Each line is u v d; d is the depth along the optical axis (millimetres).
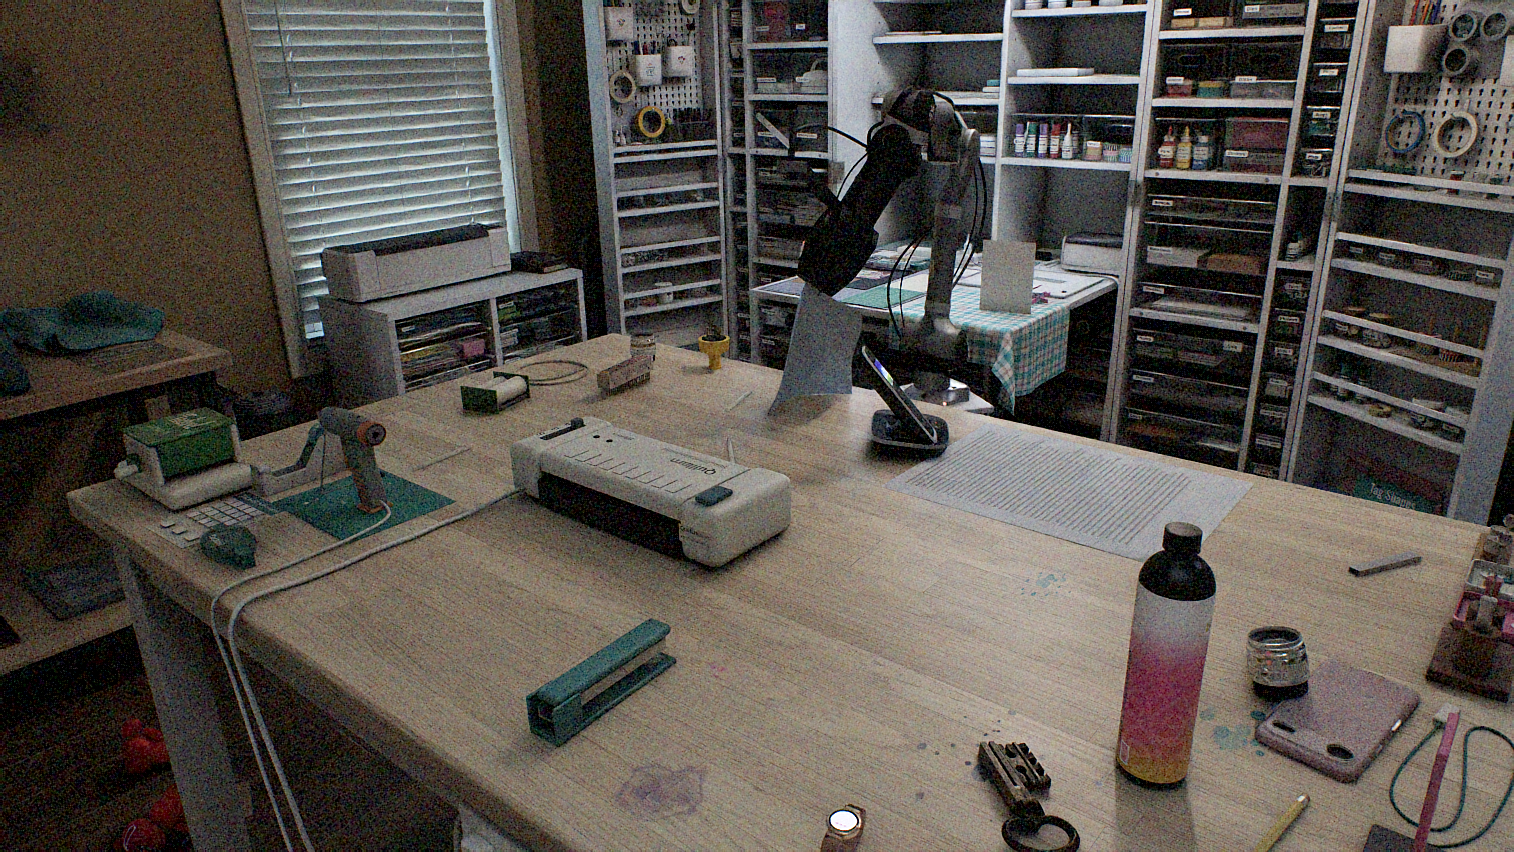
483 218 3649
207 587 1105
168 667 1427
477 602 1062
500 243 3345
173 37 2725
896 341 2755
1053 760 807
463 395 1636
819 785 786
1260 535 1165
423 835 1355
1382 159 2442
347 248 3040
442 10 3362
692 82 3636
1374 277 2528
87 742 2288
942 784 784
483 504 1268
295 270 3150
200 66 2790
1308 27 2412
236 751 2246
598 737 847
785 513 1176
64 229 2622
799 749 827
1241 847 716
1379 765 793
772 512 1155
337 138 3172
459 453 1462
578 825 751
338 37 3113
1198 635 724
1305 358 2619
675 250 3717
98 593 2462
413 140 3379
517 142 3627
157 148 2750
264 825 2027
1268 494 1269
